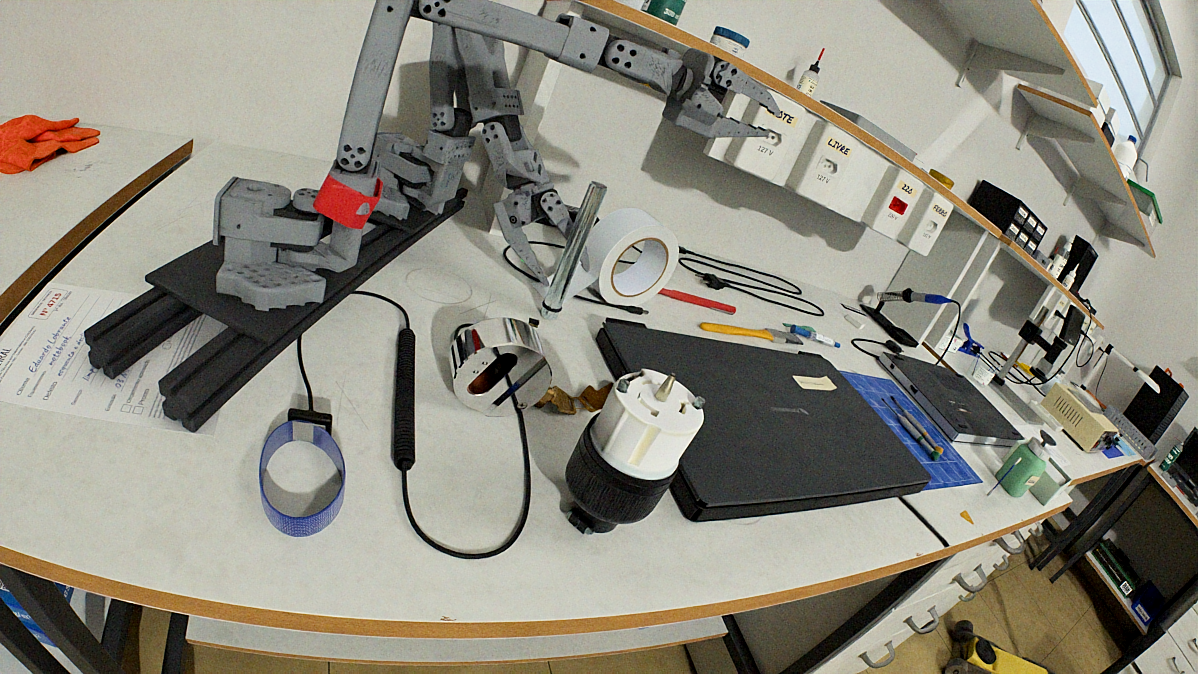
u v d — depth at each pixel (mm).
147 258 369
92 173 433
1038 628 1489
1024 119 1032
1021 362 1705
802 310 928
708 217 970
